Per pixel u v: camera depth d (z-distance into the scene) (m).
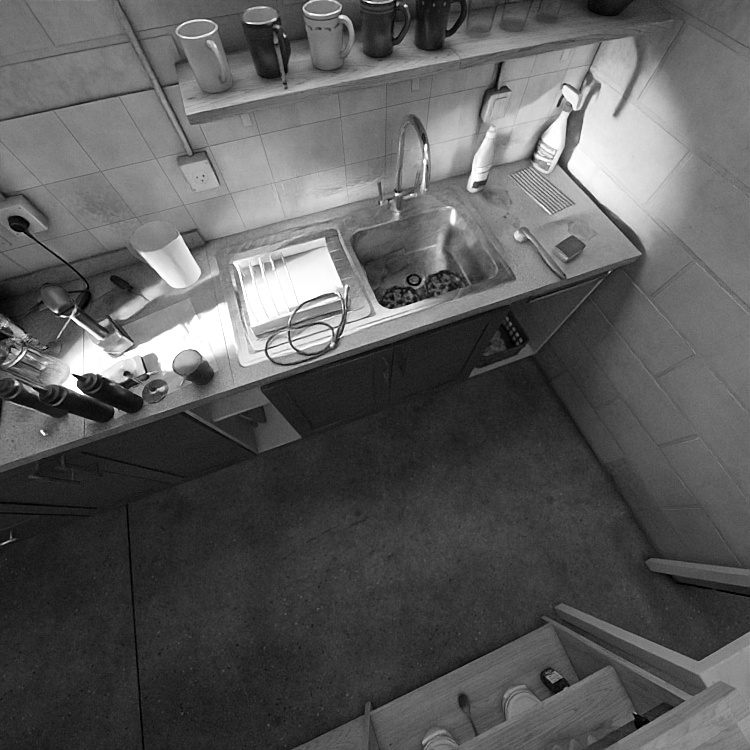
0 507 1.117
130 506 1.663
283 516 1.642
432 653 1.411
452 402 1.889
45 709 1.333
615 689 0.989
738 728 0.636
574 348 1.650
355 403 1.512
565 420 1.841
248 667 1.393
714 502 1.220
